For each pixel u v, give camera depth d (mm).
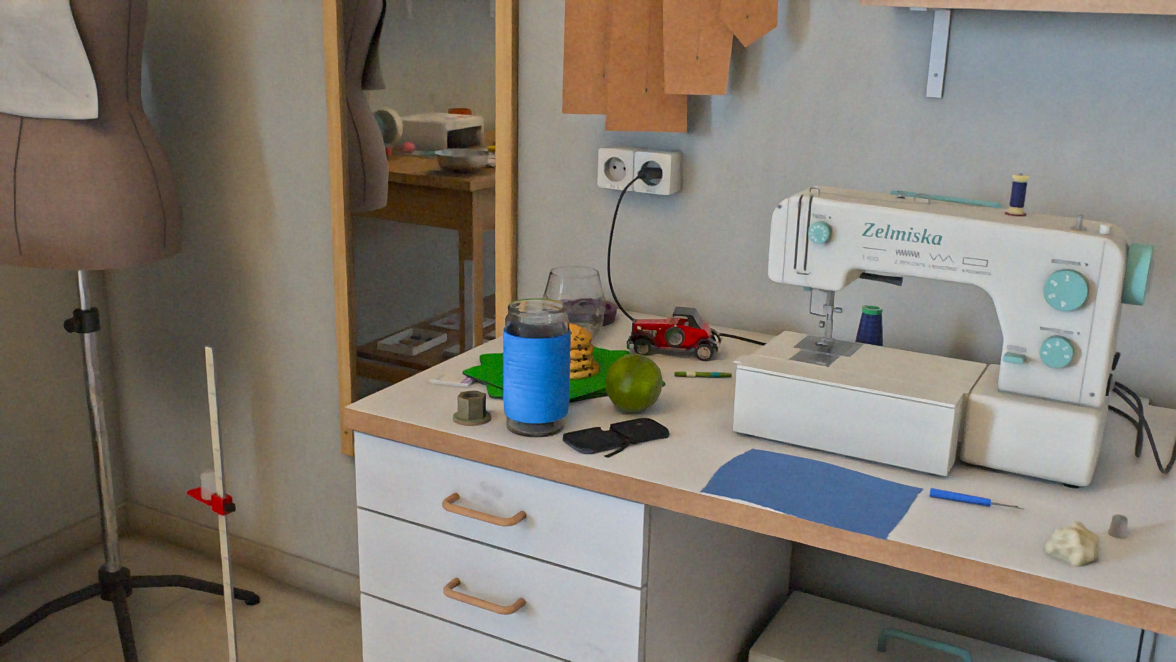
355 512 2304
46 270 2370
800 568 1843
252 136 2190
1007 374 1253
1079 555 1062
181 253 2366
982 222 1228
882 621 1700
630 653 1310
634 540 1269
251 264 2275
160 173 1954
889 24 1568
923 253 1265
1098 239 1176
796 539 1155
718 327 1797
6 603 2340
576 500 1294
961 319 1619
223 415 2425
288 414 2329
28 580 2432
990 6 1344
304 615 2325
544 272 1942
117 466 2616
